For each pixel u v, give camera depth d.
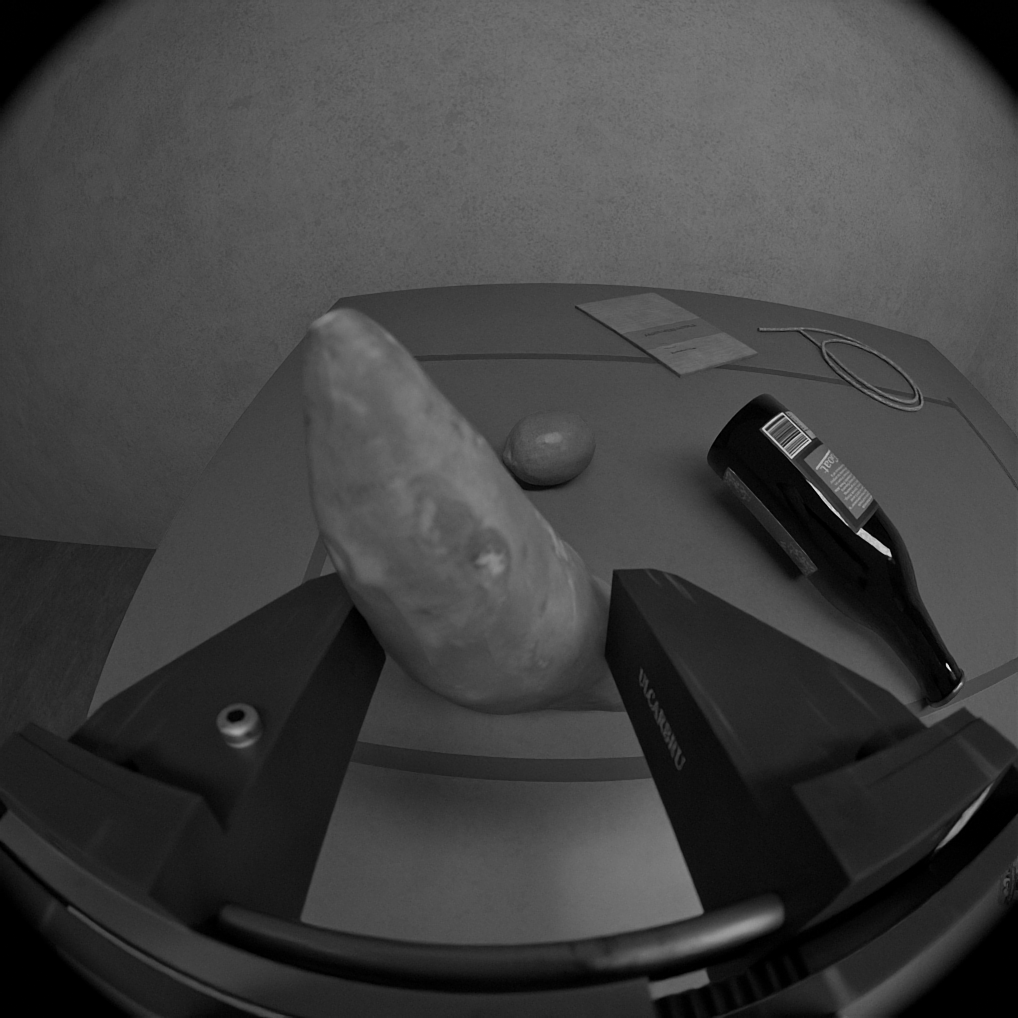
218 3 0.244
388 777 0.192
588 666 0.100
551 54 0.421
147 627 0.246
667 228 0.643
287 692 0.053
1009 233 0.410
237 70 0.370
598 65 0.431
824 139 0.451
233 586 0.274
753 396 0.411
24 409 0.835
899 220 0.523
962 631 0.205
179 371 0.836
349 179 0.574
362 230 0.649
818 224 0.584
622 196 0.607
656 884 0.146
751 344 0.494
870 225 0.553
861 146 0.435
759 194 0.567
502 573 0.059
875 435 0.367
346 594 0.086
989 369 0.649
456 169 0.577
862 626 0.228
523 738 0.207
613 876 0.152
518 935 0.133
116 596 1.270
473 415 0.396
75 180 0.405
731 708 0.050
